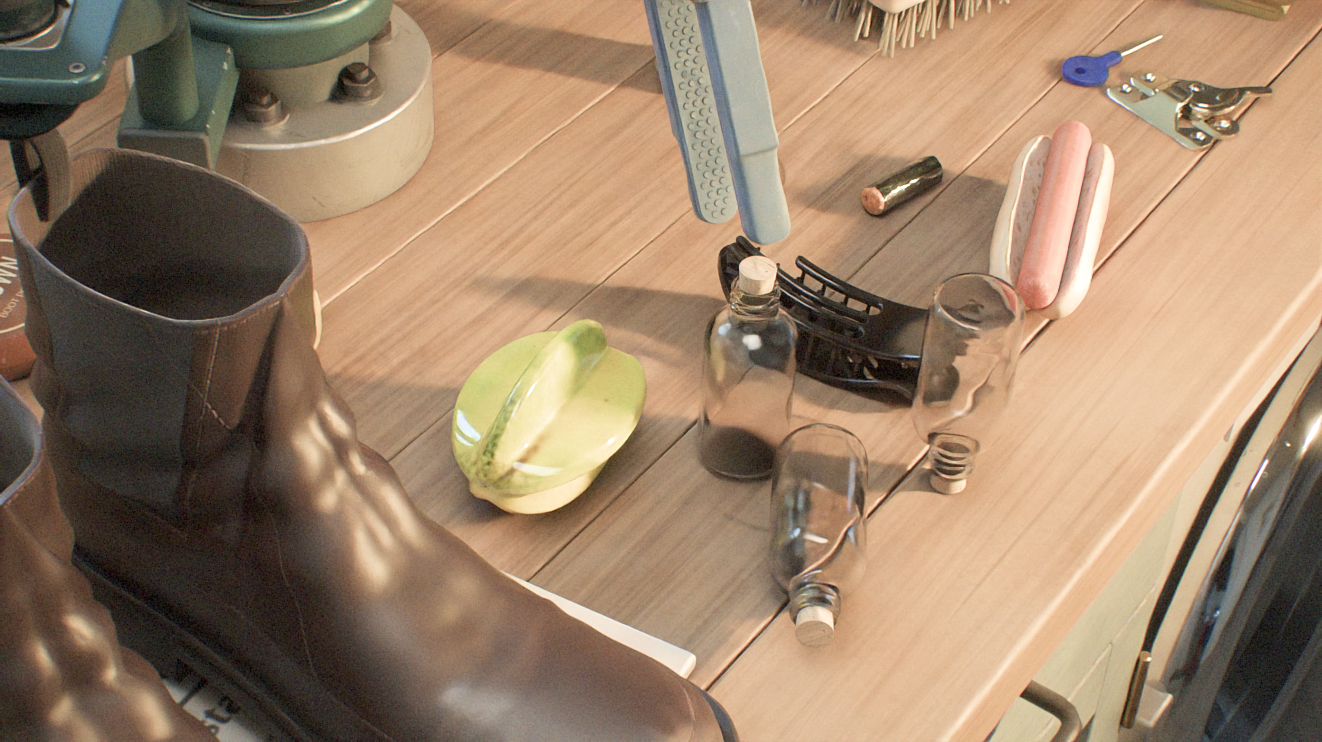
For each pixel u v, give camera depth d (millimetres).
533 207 1110
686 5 916
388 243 1083
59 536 716
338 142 1067
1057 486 981
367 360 1021
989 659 905
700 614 916
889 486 977
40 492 698
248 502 796
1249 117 1195
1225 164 1162
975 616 922
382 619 796
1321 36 1256
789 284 1027
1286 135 1184
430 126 1129
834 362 1015
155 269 836
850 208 1120
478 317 1046
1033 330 1058
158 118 991
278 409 773
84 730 718
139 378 767
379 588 799
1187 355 1049
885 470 984
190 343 748
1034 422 1010
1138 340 1056
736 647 904
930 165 1125
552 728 792
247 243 810
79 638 716
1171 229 1120
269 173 1067
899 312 1018
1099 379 1034
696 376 1023
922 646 909
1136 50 1238
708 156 933
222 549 805
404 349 1028
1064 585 938
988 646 910
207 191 806
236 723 856
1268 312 1075
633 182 1128
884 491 974
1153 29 1254
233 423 773
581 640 823
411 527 813
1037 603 929
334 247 1079
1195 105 1186
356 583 795
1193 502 1375
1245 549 1395
